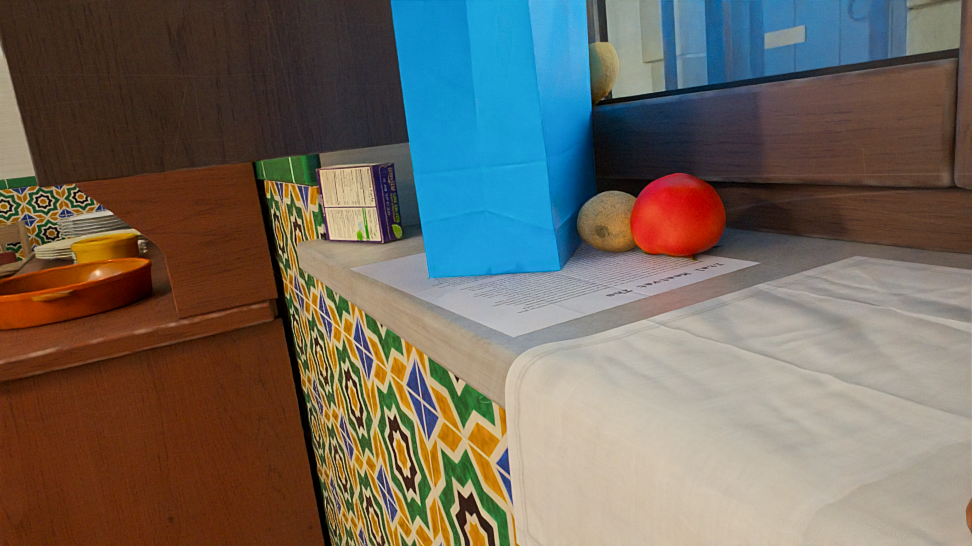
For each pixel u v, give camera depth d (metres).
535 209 0.407
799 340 0.253
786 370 0.228
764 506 0.158
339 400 0.766
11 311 0.963
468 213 0.419
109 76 0.464
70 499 0.889
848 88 0.357
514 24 0.391
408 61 0.407
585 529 0.227
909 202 0.362
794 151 0.394
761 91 0.407
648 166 0.512
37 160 0.451
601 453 0.212
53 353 0.844
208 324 0.923
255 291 0.959
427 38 0.404
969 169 0.313
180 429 0.939
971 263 0.329
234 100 0.505
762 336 0.261
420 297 0.390
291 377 1.001
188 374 0.934
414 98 0.411
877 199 0.378
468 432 0.404
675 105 0.474
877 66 0.377
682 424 0.194
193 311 0.925
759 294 0.316
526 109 0.398
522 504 0.271
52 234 3.084
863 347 0.240
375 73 0.555
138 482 0.924
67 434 0.877
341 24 0.536
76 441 0.883
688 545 0.179
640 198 0.407
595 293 0.354
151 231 0.888
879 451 0.171
